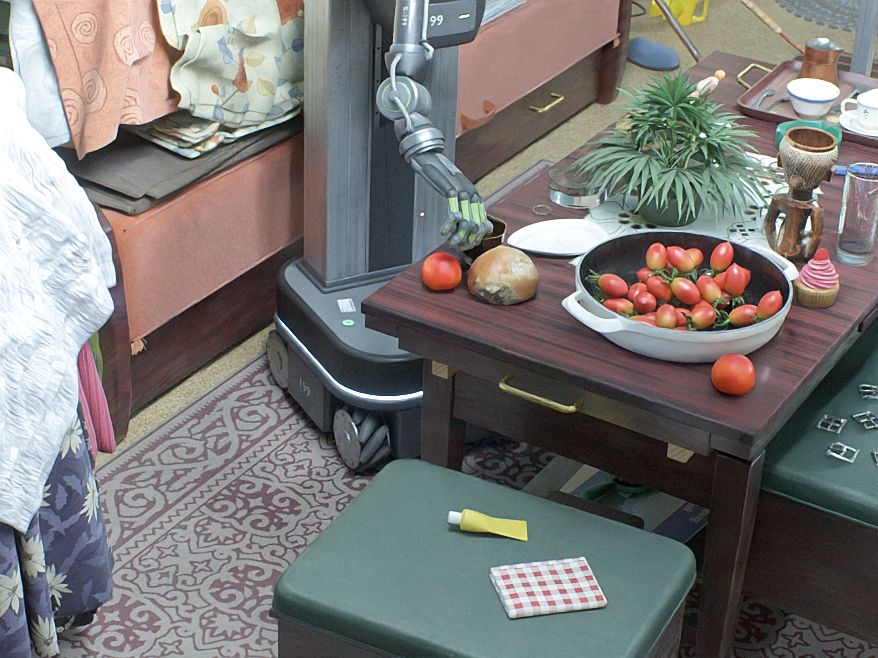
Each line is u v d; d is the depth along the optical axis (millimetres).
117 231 3116
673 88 2766
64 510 2538
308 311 3251
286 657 2353
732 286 2535
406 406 3165
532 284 2573
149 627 2854
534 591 2274
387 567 2326
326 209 3239
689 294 2519
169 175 3190
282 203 3511
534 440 2667
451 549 2363
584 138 4578
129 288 3173
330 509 3147
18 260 2366
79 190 2481
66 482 2519
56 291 2453
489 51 4059
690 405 2361
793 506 2591
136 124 3248
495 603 2270
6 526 2404
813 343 2513
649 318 2493
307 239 3346
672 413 2359
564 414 2617
